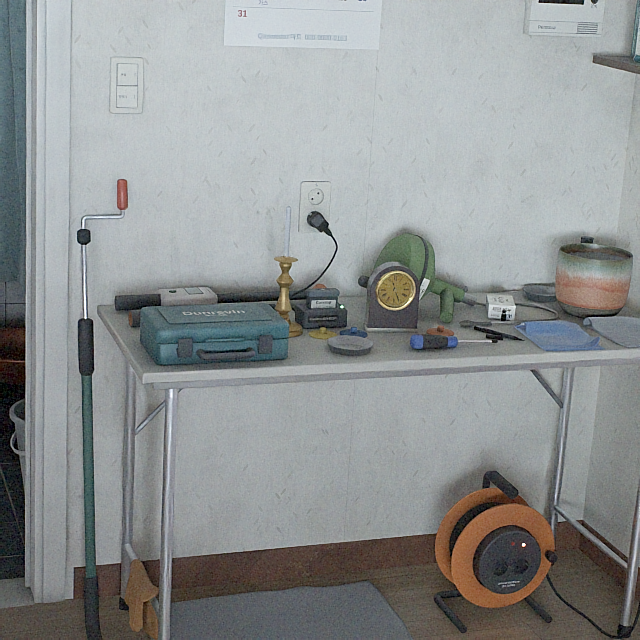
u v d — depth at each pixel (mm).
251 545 3454
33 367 3180
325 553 3521
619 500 3575
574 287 3223
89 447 3117
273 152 3191
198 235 3188
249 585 3455
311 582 3490
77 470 3252
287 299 2997
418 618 3345
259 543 3460
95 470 3267
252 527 3441
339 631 3246
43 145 3016
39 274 3091
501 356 2951
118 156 3079
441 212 3369
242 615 3291
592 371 3635
